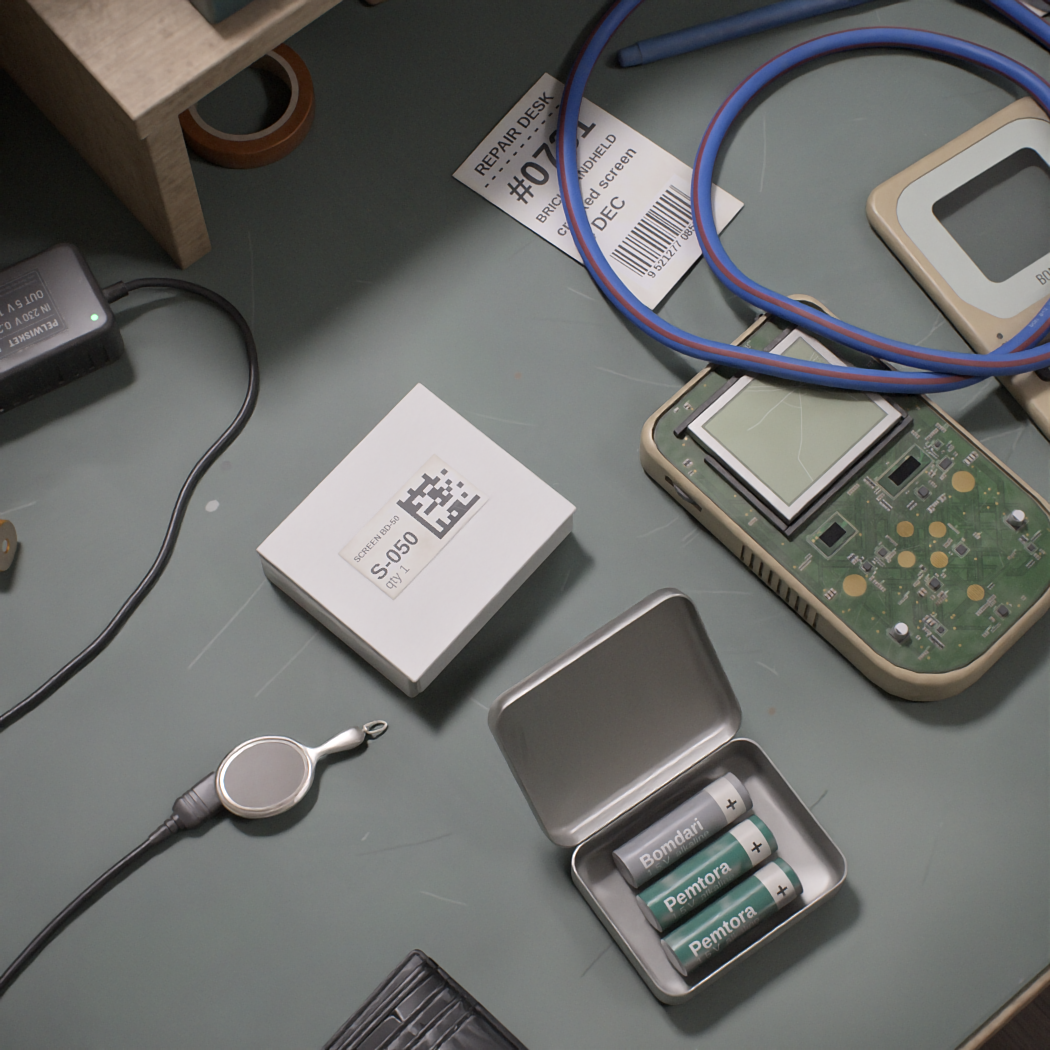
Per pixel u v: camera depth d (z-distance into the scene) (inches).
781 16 37.72
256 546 34.69
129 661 34.03
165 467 35.16
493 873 32.88
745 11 37.76
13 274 35.15
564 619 34.26
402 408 34.47
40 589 34.44
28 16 33.28
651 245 36.45
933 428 34.53
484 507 33.89
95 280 35.21
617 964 32.41
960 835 33.07
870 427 34.27
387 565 33.55
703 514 34.36
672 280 36.19
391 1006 31.92
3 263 36.42
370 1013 32.08
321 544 33.68
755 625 34.22
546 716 31.77
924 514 34.03
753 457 34.10
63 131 37.00
